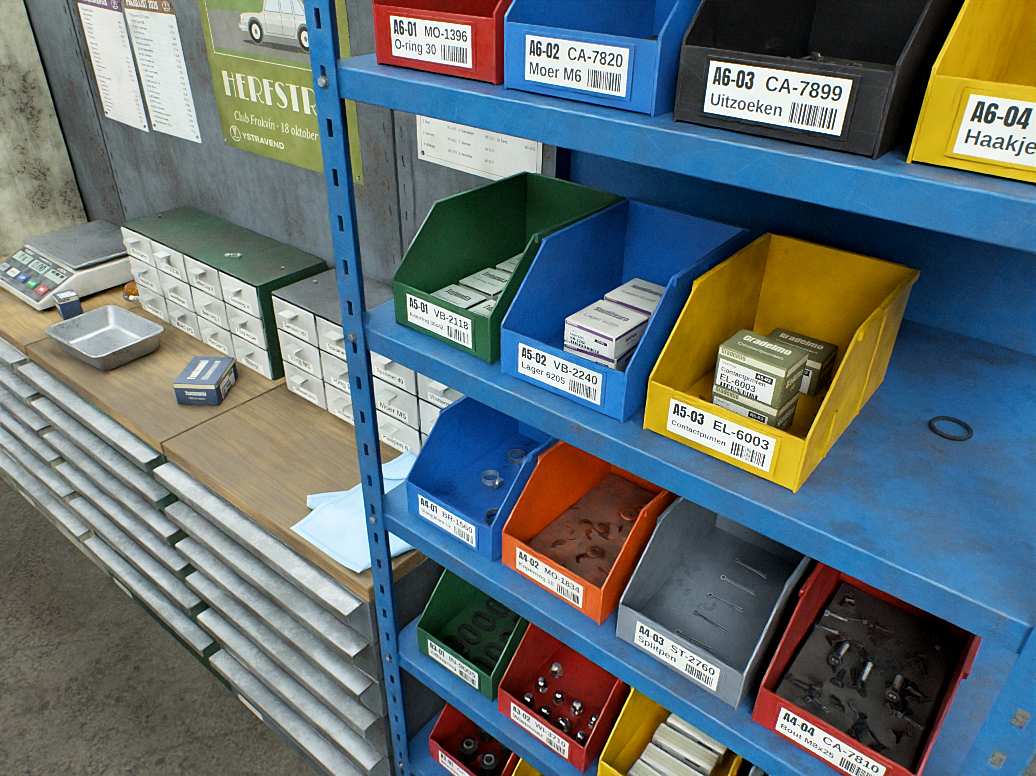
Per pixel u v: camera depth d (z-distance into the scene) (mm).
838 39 690
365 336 895
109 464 1600
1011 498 648
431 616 1182
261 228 1772
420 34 698
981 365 838
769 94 517
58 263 1960
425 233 882
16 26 2037
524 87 646
